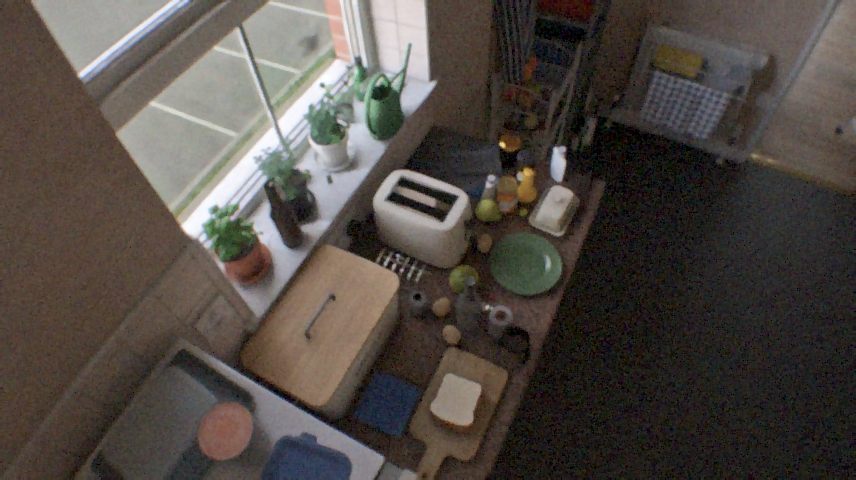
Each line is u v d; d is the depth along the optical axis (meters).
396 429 1.192
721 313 2.292
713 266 2.441
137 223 0.779
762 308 2.292
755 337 2.211
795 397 2.035
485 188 1.534
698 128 2.448
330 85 1.403
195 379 0.841
